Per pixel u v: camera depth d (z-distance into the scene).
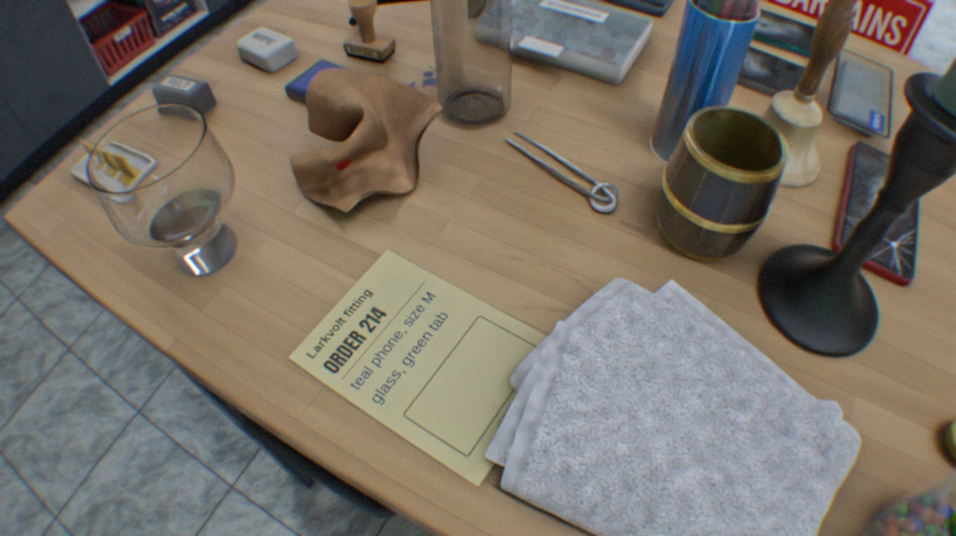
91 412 1.251
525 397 0.312
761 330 0.361
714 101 0.395
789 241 0.405
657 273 0.391
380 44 0.539
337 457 0.320
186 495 1.139
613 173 0.449
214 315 0.379
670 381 0.303
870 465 0.301
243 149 0.480
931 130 0.224
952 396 0.322
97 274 0.403
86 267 0.407
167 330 0.372
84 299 1.454
